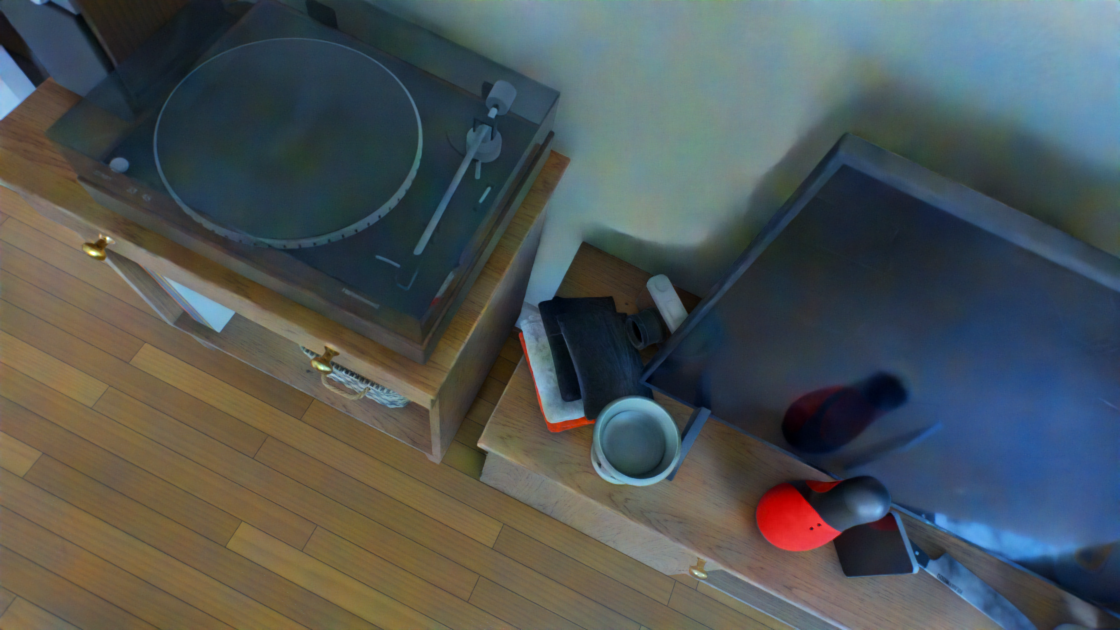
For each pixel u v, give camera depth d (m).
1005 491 0.786
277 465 1.401
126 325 1.473
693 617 1.404
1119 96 0.605
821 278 0.606
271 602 1.294
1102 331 0.515
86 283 1.498
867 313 0.620
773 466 1.026
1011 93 0.644
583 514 1.143
